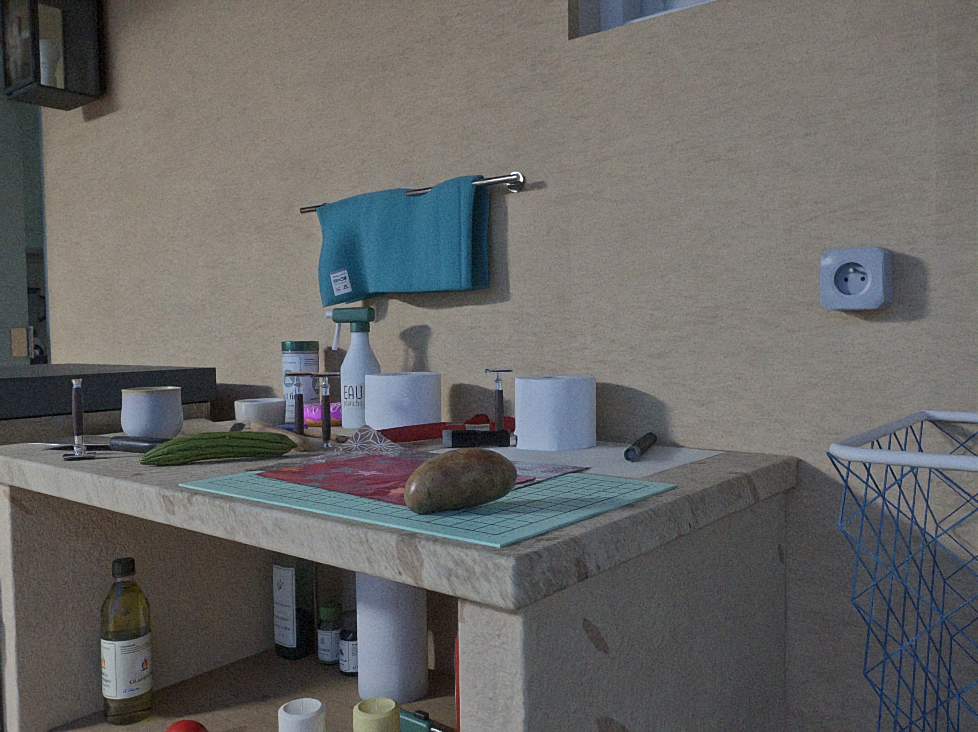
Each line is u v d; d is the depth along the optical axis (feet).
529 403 3.792
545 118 4.259
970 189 3.093
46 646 4.213
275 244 5.683
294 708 3.567
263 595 5.226
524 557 2.038
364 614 4.463
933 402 3.202
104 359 7.236
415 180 4.844
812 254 3.460
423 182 4.806
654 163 3.890
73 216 7.474
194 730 3.772
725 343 3.713
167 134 6.458
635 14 4.391
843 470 3.421
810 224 3.460
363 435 3.849
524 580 2.028
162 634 4.702
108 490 3.232
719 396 3.741
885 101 3.260
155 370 5.255
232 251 5.995
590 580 2.355
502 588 2.026
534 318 4.358
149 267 6.709
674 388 3.877
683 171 3.801
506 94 4.407
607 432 4.113
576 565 2.207
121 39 6.823
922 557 2.941
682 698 2.821
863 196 3.326
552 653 2.214
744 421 3.674
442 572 2.148
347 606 5.384
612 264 4.053
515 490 2.814
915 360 3.235
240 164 5.890
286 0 5.496
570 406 3.764
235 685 4.714
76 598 4.326
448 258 4.420
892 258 3.251
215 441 3.545
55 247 7.720
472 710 2.236
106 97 7.016
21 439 4.662
